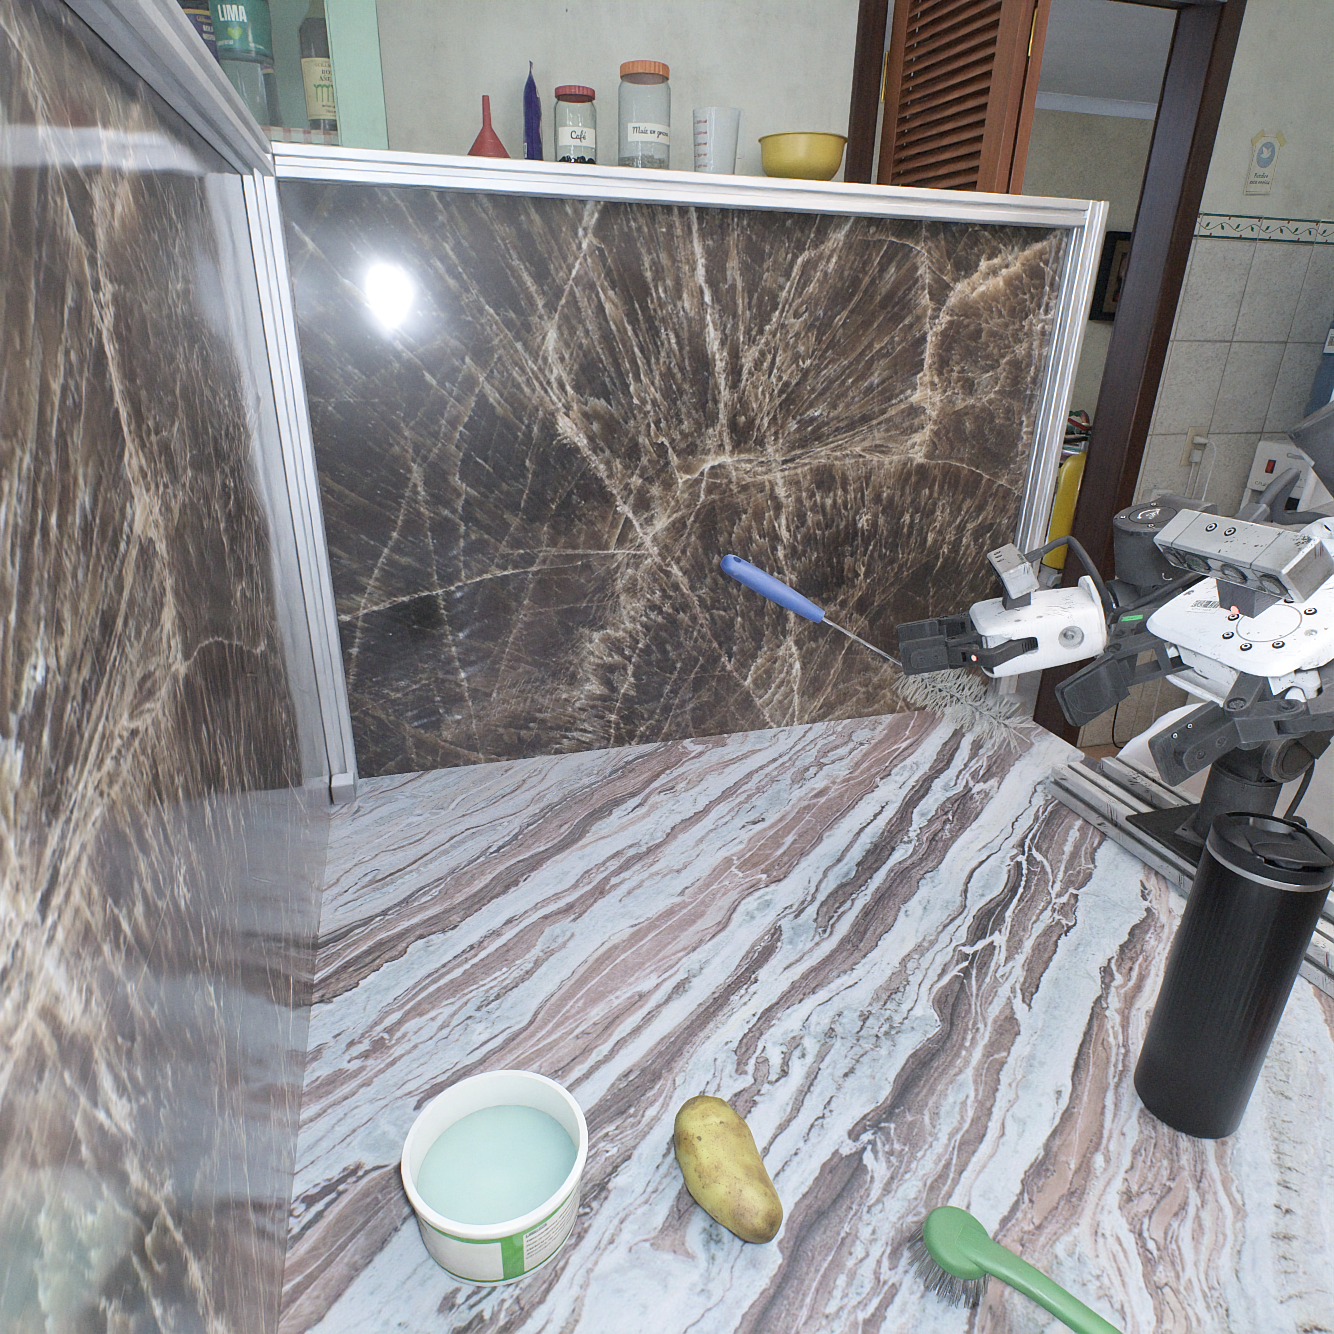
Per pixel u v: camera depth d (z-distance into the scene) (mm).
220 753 502
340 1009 736
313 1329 505
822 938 833
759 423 1080
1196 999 603
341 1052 694
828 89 1890
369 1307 516
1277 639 448
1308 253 2380
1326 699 421
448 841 974
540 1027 722
